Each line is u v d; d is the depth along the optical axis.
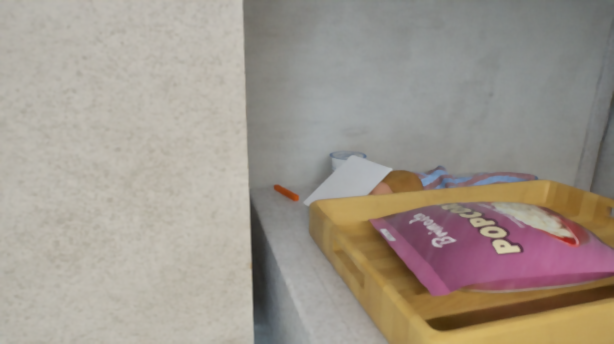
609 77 0.933
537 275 0.374
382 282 0.337
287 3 0.701
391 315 0.320
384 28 0.762
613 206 0.550
